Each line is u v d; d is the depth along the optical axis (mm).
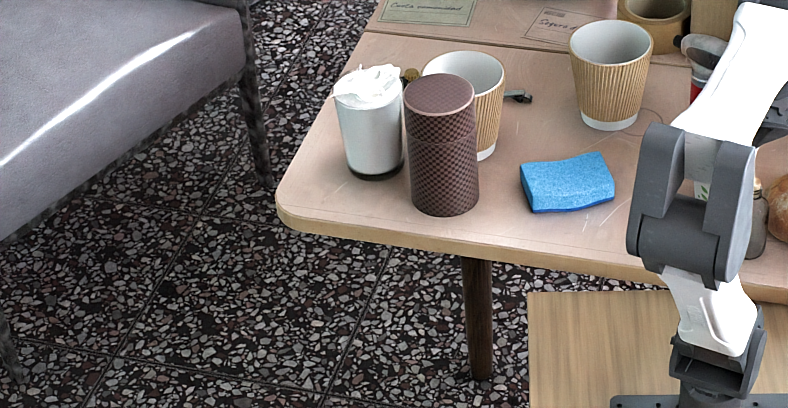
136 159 3198
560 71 2043
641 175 1290
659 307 1745
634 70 1868
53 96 2594
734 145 1259
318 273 2885
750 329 1498
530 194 1817
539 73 2043
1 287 2916
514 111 1982
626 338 1711
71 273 2934
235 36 2840
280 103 3317
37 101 2579
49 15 2719
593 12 2148
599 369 1677
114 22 2719
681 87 1997
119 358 2746
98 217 3059
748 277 1715
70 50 2657
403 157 1925
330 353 2719
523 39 2108
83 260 2961
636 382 1659
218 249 2958
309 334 2760
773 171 1853
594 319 1738
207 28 2785
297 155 1944
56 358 2757
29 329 2821
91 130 2624
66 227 3041
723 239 1271
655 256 1312
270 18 3583
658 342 1703
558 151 1912
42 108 2575
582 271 1770
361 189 1882
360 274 2875
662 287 2791
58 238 3017
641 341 1706
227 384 2678
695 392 1551
